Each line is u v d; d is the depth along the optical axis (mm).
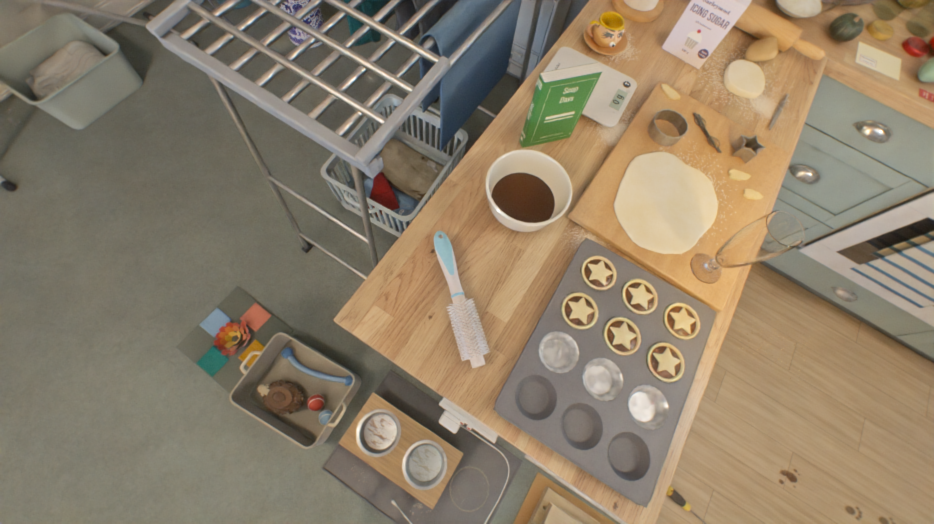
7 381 1359
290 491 1321
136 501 1272
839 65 997
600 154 822
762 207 793
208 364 1430
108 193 1636
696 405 654
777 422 1558
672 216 760
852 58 1007
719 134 852
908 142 1065
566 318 662
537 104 691
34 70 1688
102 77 1672
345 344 1509
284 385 1381
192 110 1818
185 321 1484
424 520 1324
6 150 1662
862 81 997
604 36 890
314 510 1309
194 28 807
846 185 1256
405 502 1338
